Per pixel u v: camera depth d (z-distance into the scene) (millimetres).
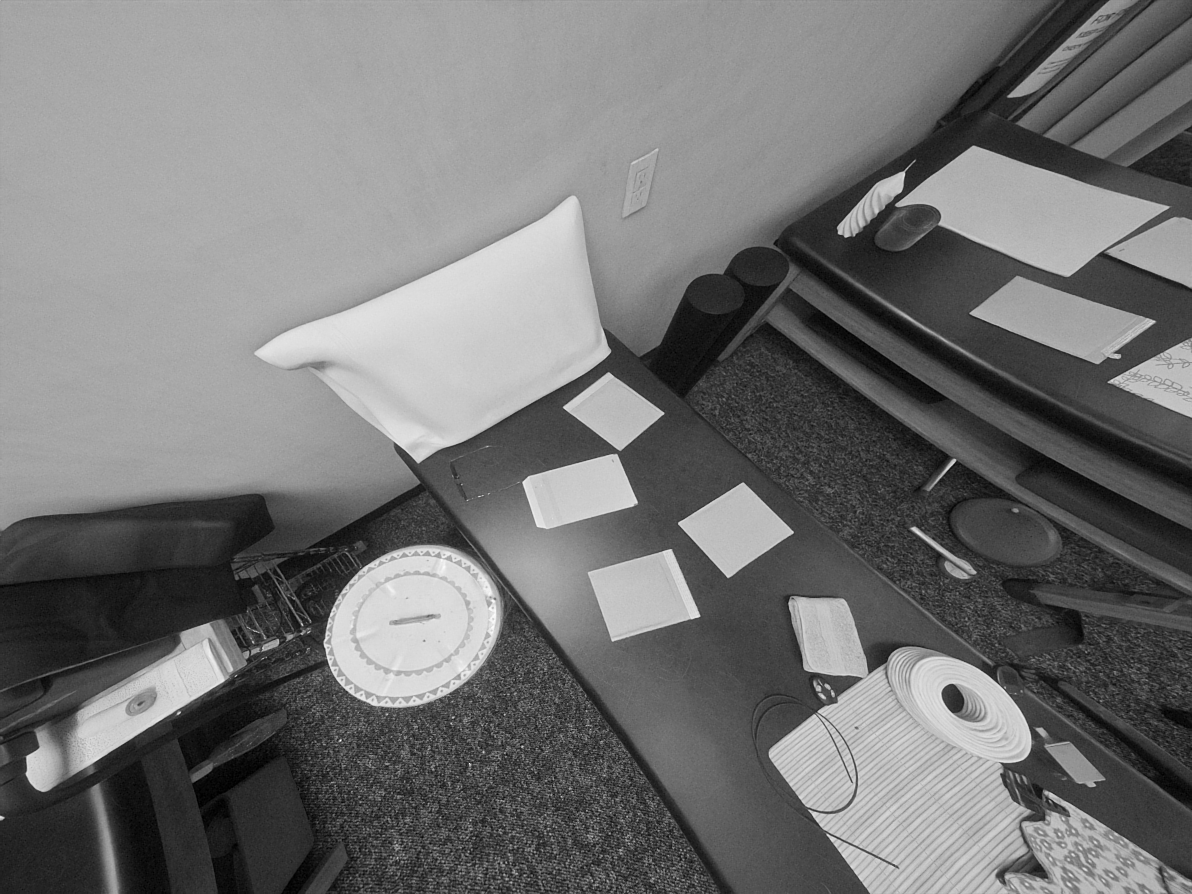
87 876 948
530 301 730
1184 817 777
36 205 413
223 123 418
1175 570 1305
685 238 1093
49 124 383
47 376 532
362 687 939
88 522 696
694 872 1314
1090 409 1006
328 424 890
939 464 1742
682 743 768
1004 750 735
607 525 899
